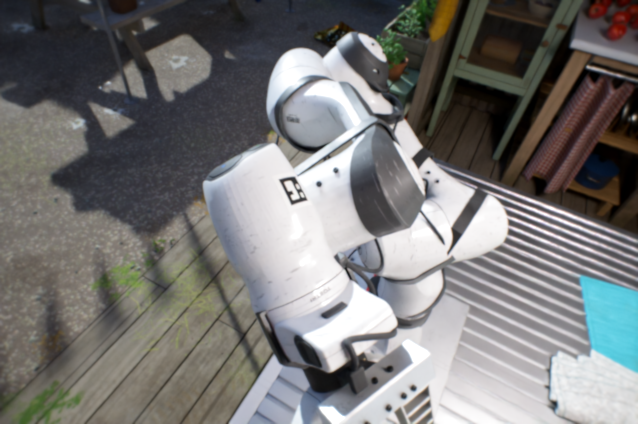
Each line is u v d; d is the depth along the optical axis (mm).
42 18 3202
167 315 1626
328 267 318
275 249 301
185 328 1594
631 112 1947
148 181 2151
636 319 944
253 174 305
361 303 290
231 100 2768
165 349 1529
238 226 303
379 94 720
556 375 820
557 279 1019
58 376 1431
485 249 609
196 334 1580
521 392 816
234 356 1532
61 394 1389
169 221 1970
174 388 1434
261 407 746
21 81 2717
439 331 870
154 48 3201
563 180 2118
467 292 962
